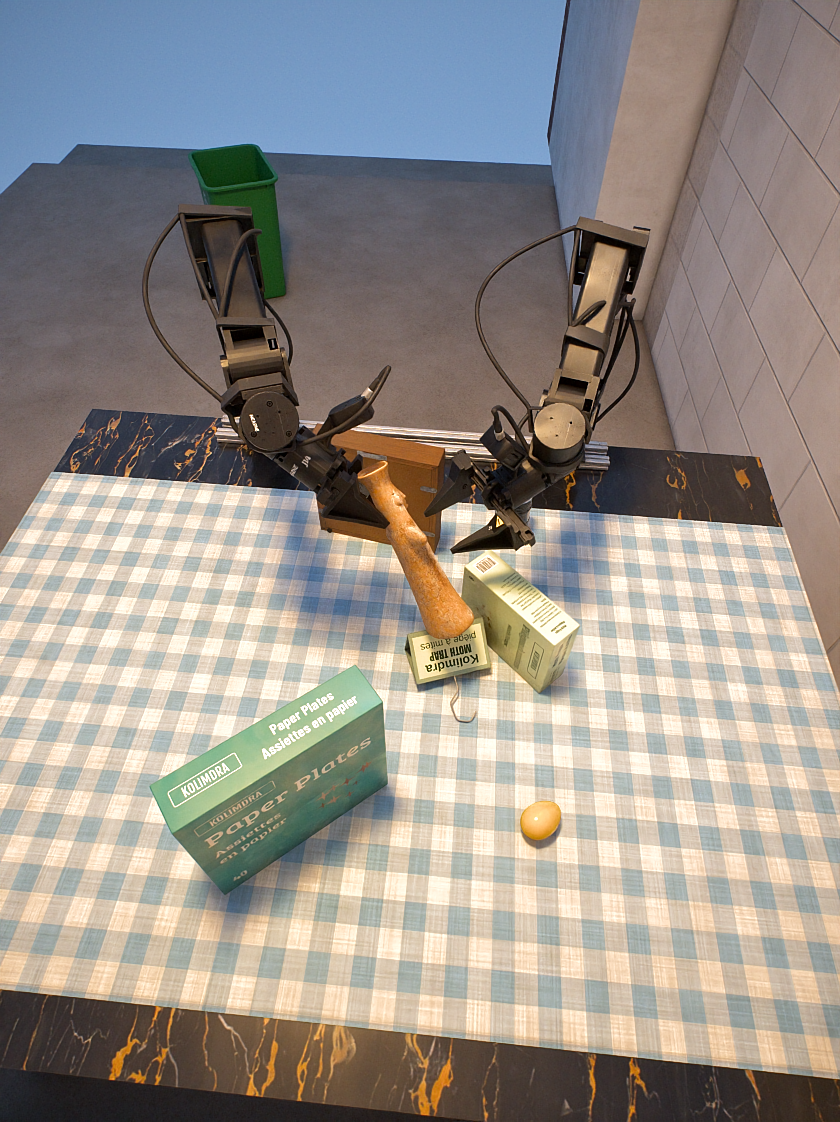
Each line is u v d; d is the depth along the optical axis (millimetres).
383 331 2889
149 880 801
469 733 925
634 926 780
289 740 671
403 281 3150
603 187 2566
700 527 1172
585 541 1147
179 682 965
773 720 946
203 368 2700
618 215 2643
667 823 854
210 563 1102
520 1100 680
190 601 1054
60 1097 1272
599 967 753
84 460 1249
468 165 5453
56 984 733
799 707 959
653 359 2781
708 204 2266
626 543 1146
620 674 987
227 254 841
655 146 2449
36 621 1025
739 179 2026
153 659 988
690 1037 715
